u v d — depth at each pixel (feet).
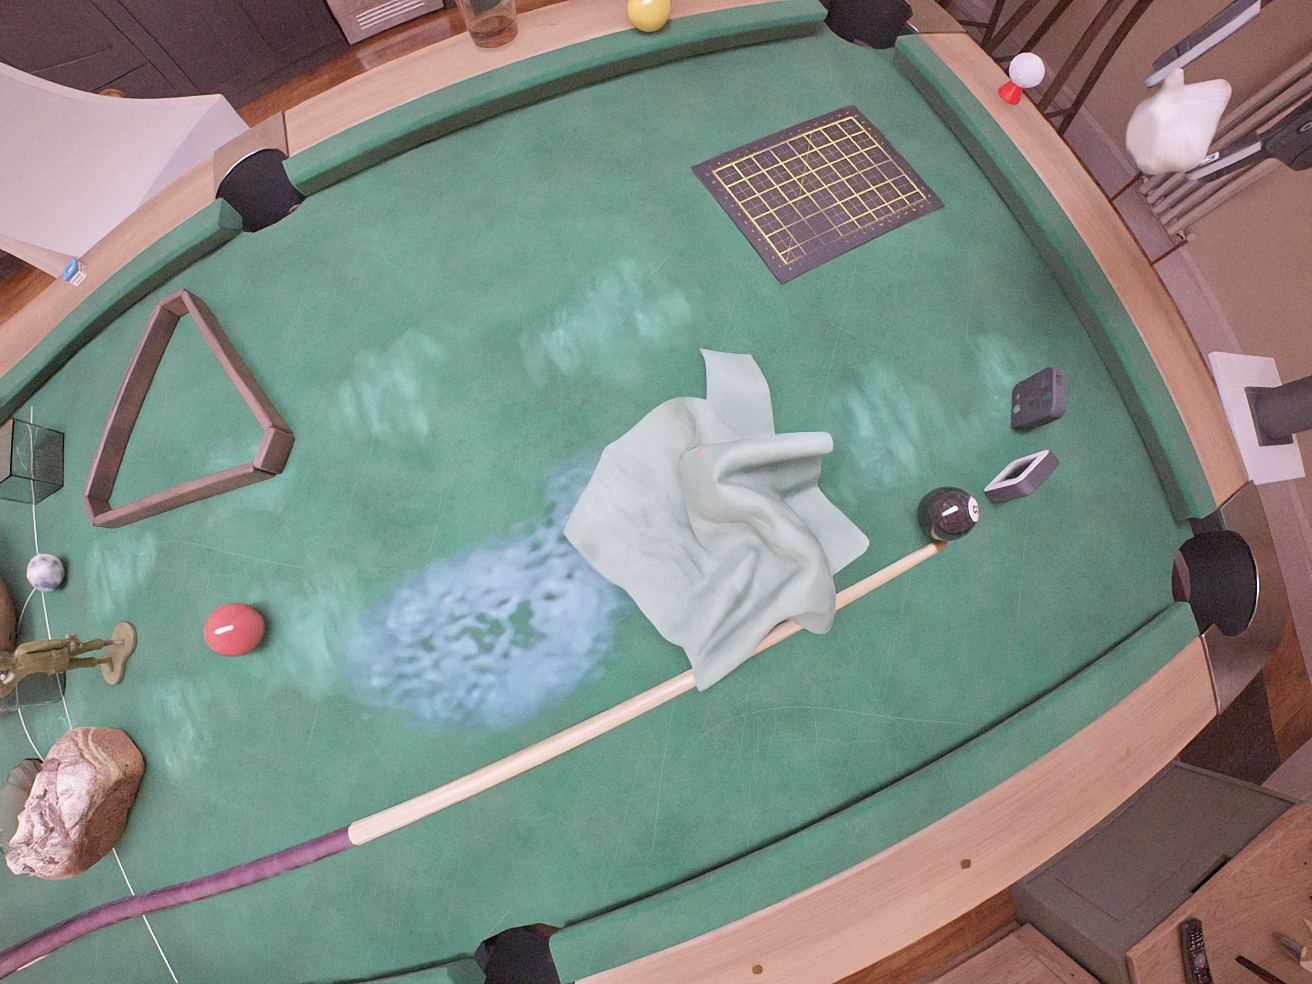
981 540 1.297
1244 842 2.219
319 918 1.143
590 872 1.176
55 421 1.352
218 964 1.099
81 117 1.714
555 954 1.026
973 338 1.382
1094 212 1.319
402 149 1.457
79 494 1.312
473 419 1.341
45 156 1.677
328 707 1.230
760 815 1.197
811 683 1.244
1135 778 1.073
